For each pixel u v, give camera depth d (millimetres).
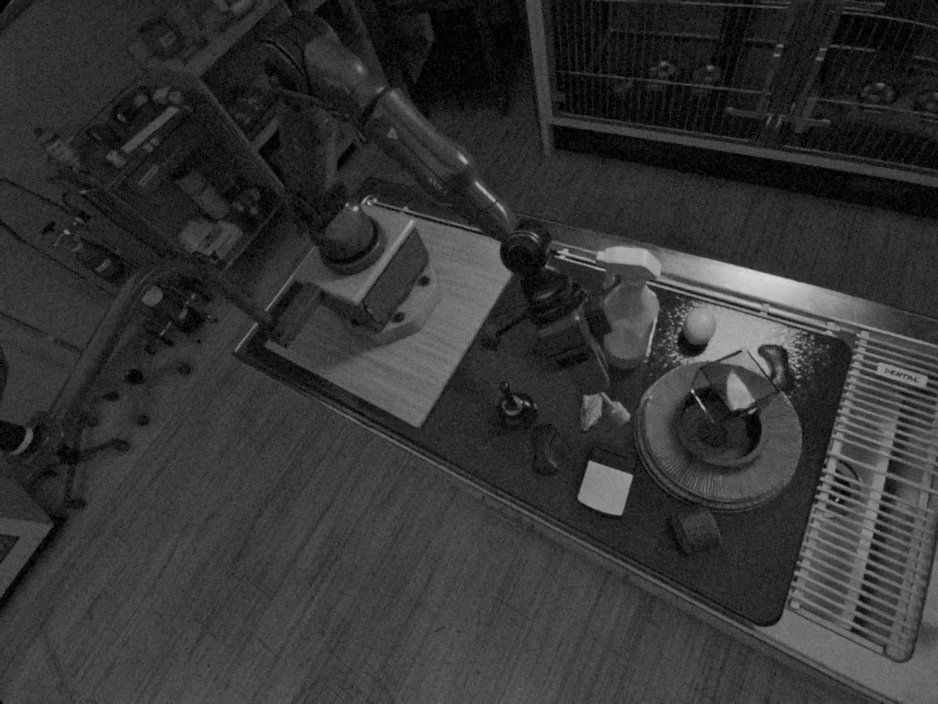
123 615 1841
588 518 734
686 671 1347
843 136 1780
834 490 834
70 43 1830
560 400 835
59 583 1977
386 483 1837
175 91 1974
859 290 1742
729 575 654
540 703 1395
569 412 821
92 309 2249
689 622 1399
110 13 1906
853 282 1761
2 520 1812
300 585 1731
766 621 620
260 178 2528
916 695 565
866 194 1853
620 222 2154
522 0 3259
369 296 837
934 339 758
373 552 1724
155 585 1868
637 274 622
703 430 753
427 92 2667
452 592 1597
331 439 1987
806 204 1966
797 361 767
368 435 1954
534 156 2491
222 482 2017
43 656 1838
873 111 1533
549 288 479
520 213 1099
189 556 1892
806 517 664
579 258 1007
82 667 1780
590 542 742
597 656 1415
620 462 742
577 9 2051
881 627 612
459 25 3300
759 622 622
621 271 626
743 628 643
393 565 1686
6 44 1648
